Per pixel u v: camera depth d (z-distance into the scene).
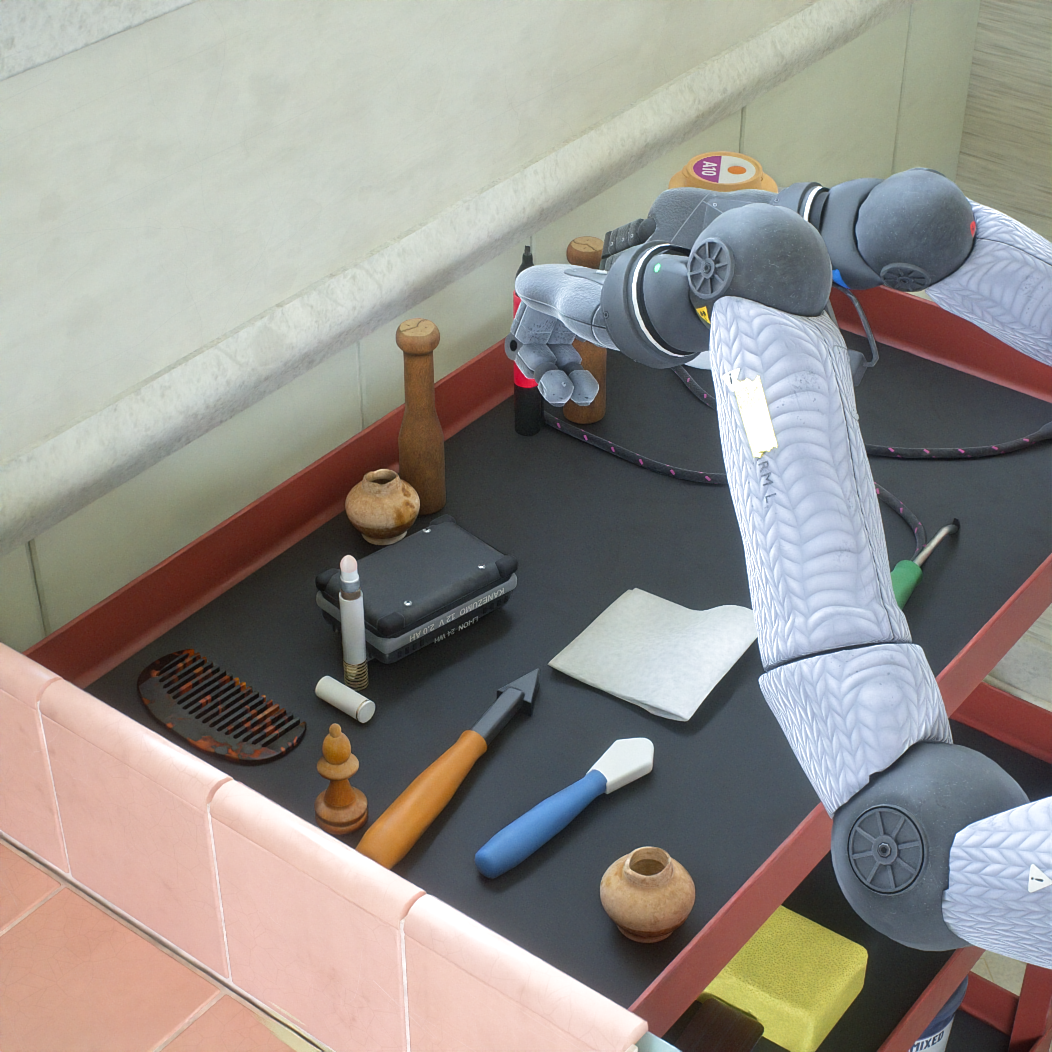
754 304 0.940
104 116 1.140
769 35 1.716
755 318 0.936
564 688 1.197
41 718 0.913
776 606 0.914
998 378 1.485
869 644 0.900
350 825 1.094
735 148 1.747
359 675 1.187
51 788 0.942
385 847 1.061
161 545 1.314
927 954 1.457
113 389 1.228
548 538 1.322
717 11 1.646
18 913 0.958
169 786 0.867
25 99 1.089
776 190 1.442
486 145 1.452
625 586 1.279
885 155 2.004
